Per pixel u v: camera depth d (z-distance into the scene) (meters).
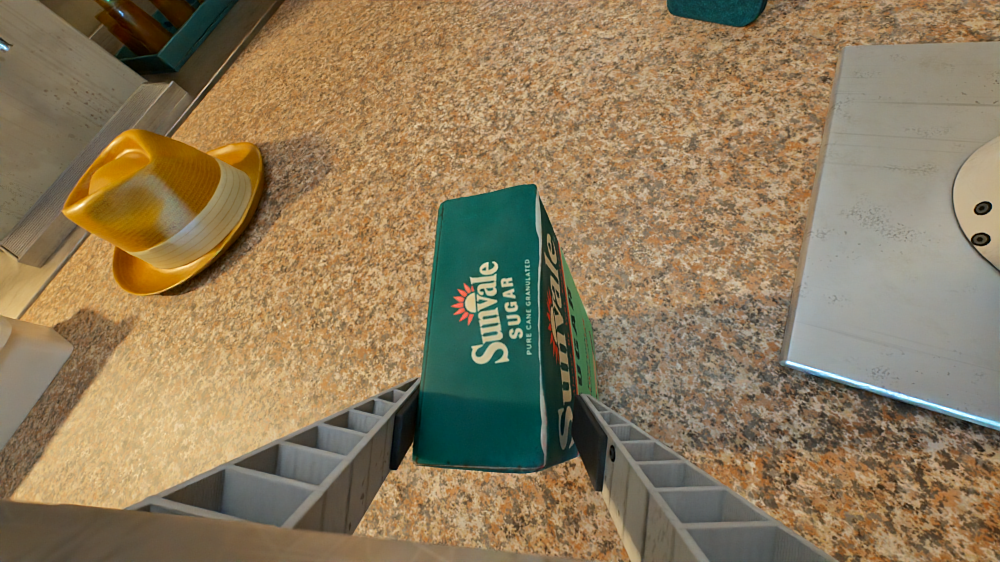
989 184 0.200
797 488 0.196
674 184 0.296
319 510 0.052
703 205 0.281
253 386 0.357
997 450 0.178
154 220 0.427
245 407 0.349
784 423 0.210
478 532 0.239
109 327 0.486
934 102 0.245
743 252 0.256
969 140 0.229
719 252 0.262
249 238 0.464
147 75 0.941
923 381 0.189
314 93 0.569
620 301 0.271
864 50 0.278
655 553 0.058
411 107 0.465
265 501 0.055
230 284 0.437
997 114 0.230
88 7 0.946
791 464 0.201
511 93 0.411
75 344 0.497
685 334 0.247
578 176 0.332
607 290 0.278
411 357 0.311
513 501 0.239
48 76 0.715
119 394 0.421
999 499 0.172
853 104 0.263
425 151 0.419
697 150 0.302
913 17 0.287
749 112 0.301
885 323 0.205
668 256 0.273
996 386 0.180
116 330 0.478
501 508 0.240
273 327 0.382
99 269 0.564
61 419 0.438
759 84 0.309
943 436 0.186
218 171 0.473
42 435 0.437
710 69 0.332
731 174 0.283
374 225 0.396
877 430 0.195
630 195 0.306
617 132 0.338
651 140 0.322
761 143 0.286
